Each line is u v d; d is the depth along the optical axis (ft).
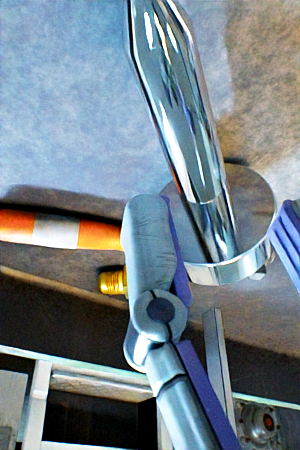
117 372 1.052
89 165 0.713
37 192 0.769
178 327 0.265
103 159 0.702
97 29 0.519
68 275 1.021
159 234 0.327
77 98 0.602
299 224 0.377
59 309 1.029
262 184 0.643
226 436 0.222
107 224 0.819
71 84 0.583
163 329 0.261
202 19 0.511
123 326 1.118
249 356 1.353
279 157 0.703
